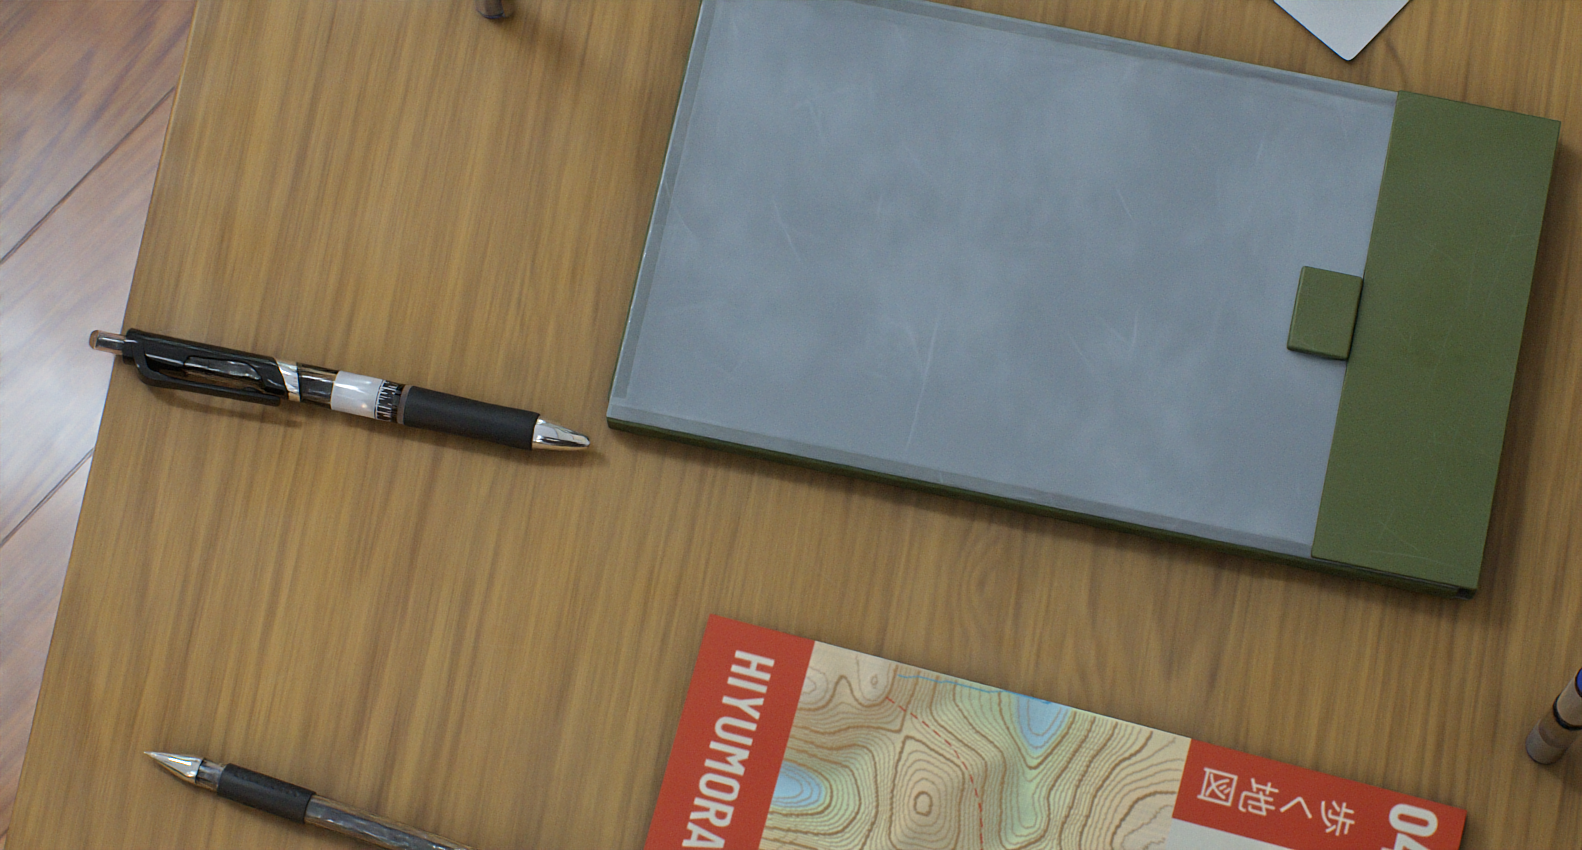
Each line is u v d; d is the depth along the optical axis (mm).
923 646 1153
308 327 1180
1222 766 1137
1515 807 1138
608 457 1168
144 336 1170
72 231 2089
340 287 1182
